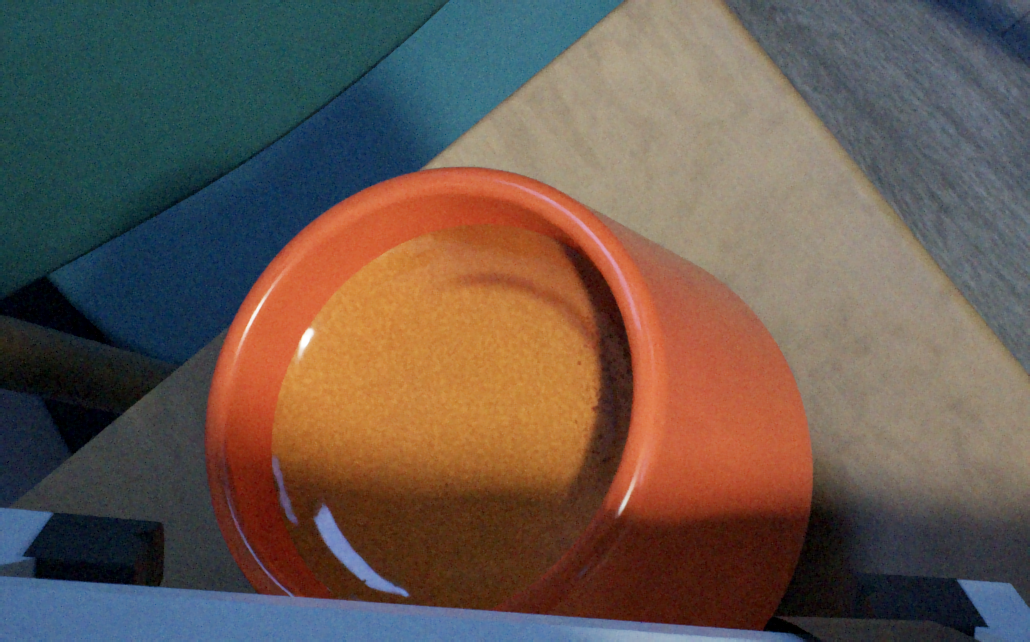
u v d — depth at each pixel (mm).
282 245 758
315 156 764
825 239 308
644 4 330
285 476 272
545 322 267
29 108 475
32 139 488
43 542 191
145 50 476
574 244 259
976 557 288
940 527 291
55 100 476
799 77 1210
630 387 259
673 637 150
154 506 339
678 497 250
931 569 290
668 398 246
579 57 332
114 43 467
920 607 193
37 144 491
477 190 261
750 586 270
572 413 262
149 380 669
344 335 276
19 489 1097
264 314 268
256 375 270
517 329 268
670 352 248
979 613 193
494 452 265
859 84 1195
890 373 299
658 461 244
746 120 318
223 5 477
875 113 1187
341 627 146
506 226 269
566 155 328
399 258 274
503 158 332
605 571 244
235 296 759
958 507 291
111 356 645
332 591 264
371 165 754
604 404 261
